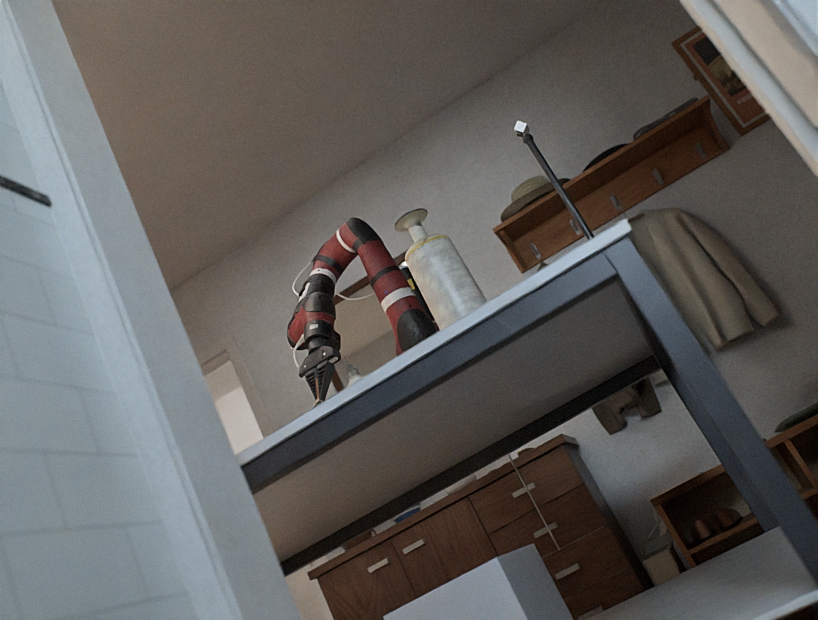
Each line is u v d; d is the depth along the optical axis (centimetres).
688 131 358.0
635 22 380.1
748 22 105.1
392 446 188.5
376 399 137.6
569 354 187.1
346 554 337.2
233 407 658.7
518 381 188.0
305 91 346.5
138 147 330.0
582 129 379.4
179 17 280.6
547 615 163.8
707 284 337.0
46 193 128.1
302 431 141.7
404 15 332.2
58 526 91.3
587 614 298.3
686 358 120.3
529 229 375.7
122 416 113.8
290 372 410.0
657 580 297.5
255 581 110.9
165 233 393.6
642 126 369.4
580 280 128.3
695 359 119.8
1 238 111.5
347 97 363.5
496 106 397.4
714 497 327.0
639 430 344.5
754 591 137.4
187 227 397.6
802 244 335.6
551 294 129.6
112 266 123.5
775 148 346.8
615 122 374.3
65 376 107.4
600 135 375.7
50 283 116.0
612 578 300.4
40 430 97.3
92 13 263.1
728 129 355.4
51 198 127.5
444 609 156.3
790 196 340.9
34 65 137.5
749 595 136.0
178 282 440.9
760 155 348.4
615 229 126.7
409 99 386.7
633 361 236.2
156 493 110.1
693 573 211.4
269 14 298.2
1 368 97.2
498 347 134.0
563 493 312.5
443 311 170.8
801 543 110.4
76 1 256.4
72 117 139.5
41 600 83.5
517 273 377.2
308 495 194.7
